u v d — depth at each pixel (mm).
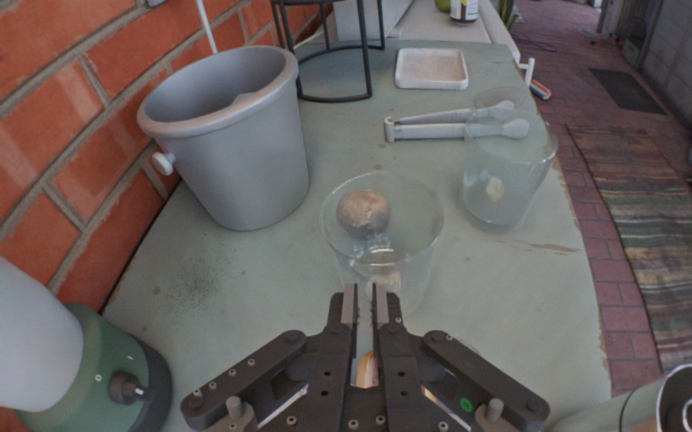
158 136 233
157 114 284
